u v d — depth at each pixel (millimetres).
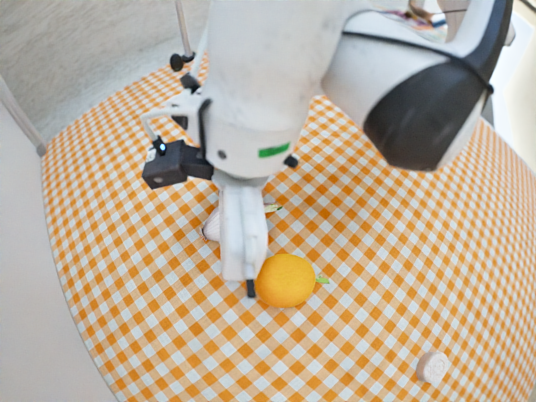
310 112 484
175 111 144
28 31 287
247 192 185
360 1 113
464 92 84
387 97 115
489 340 210
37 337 147
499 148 466
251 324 270
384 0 1386
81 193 377
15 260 187
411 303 273
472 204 359
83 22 433
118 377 213
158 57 761
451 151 108
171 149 207
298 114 149
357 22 121
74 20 402
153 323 264
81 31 451
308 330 265
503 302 241
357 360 238
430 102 94
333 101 174
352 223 345
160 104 514
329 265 311
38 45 353
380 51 112
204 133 158
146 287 291
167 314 273
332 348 250
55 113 563
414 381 207
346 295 287
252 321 272
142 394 205
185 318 271
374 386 214
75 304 264
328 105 500
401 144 120
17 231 224
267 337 261
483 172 407
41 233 302
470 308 252
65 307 252
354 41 123
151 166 198
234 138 151
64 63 479
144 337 252
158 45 722
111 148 439
